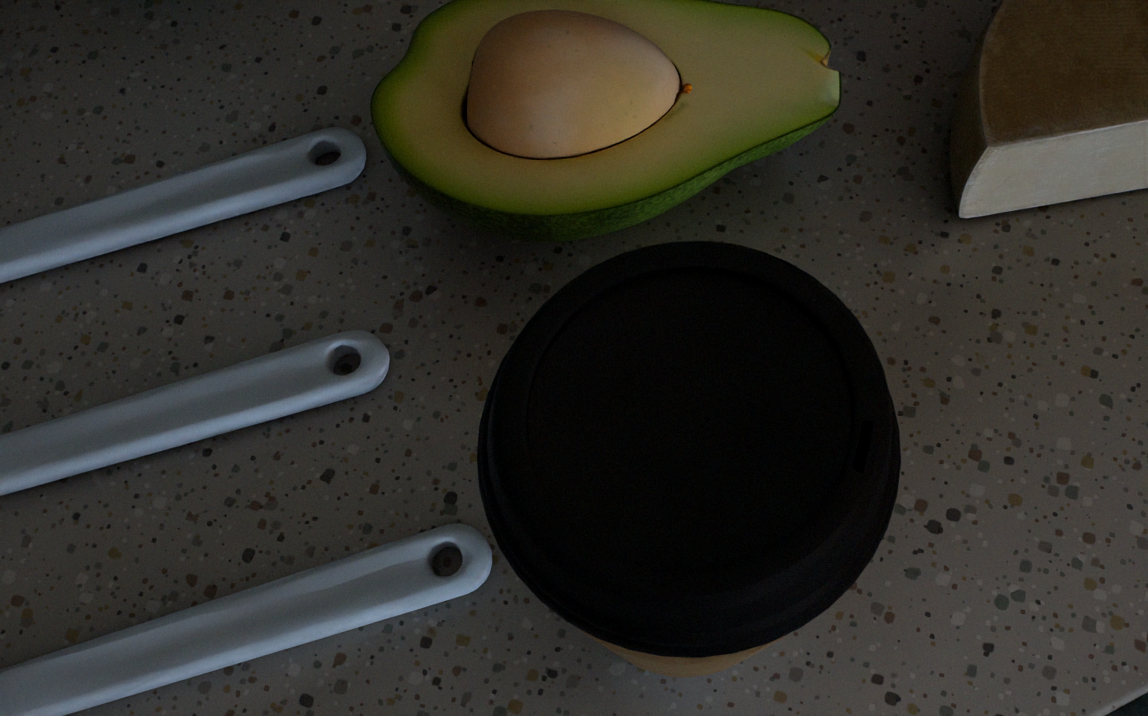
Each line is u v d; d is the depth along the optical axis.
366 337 0.266
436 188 0.241
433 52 0.255
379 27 0.308
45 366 0.278
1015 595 0.241
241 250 0.286
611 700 0.239
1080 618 0.238
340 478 0.262
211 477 0.264
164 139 0.300
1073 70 0.251
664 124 0.251
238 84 0.305
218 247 0.287
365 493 0.260
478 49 0.244
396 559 0.246
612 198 0.243
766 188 0.281
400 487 0.260
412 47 0.255
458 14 0.259
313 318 0.277
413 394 0.268
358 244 0.284
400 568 0.245
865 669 0.238
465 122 0.248
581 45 0.238
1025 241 0.270
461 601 0.249
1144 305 0.262
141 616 0.253
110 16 0.316
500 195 0.242
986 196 0.263
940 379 0.259
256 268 0.284
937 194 0.277
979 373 0.259
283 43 0.308
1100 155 0.255
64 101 0.307
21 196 0.297
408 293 0.278
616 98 0.242
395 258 0.282
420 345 0.272
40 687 0.241
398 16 0.309
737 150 0.250
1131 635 0.236
